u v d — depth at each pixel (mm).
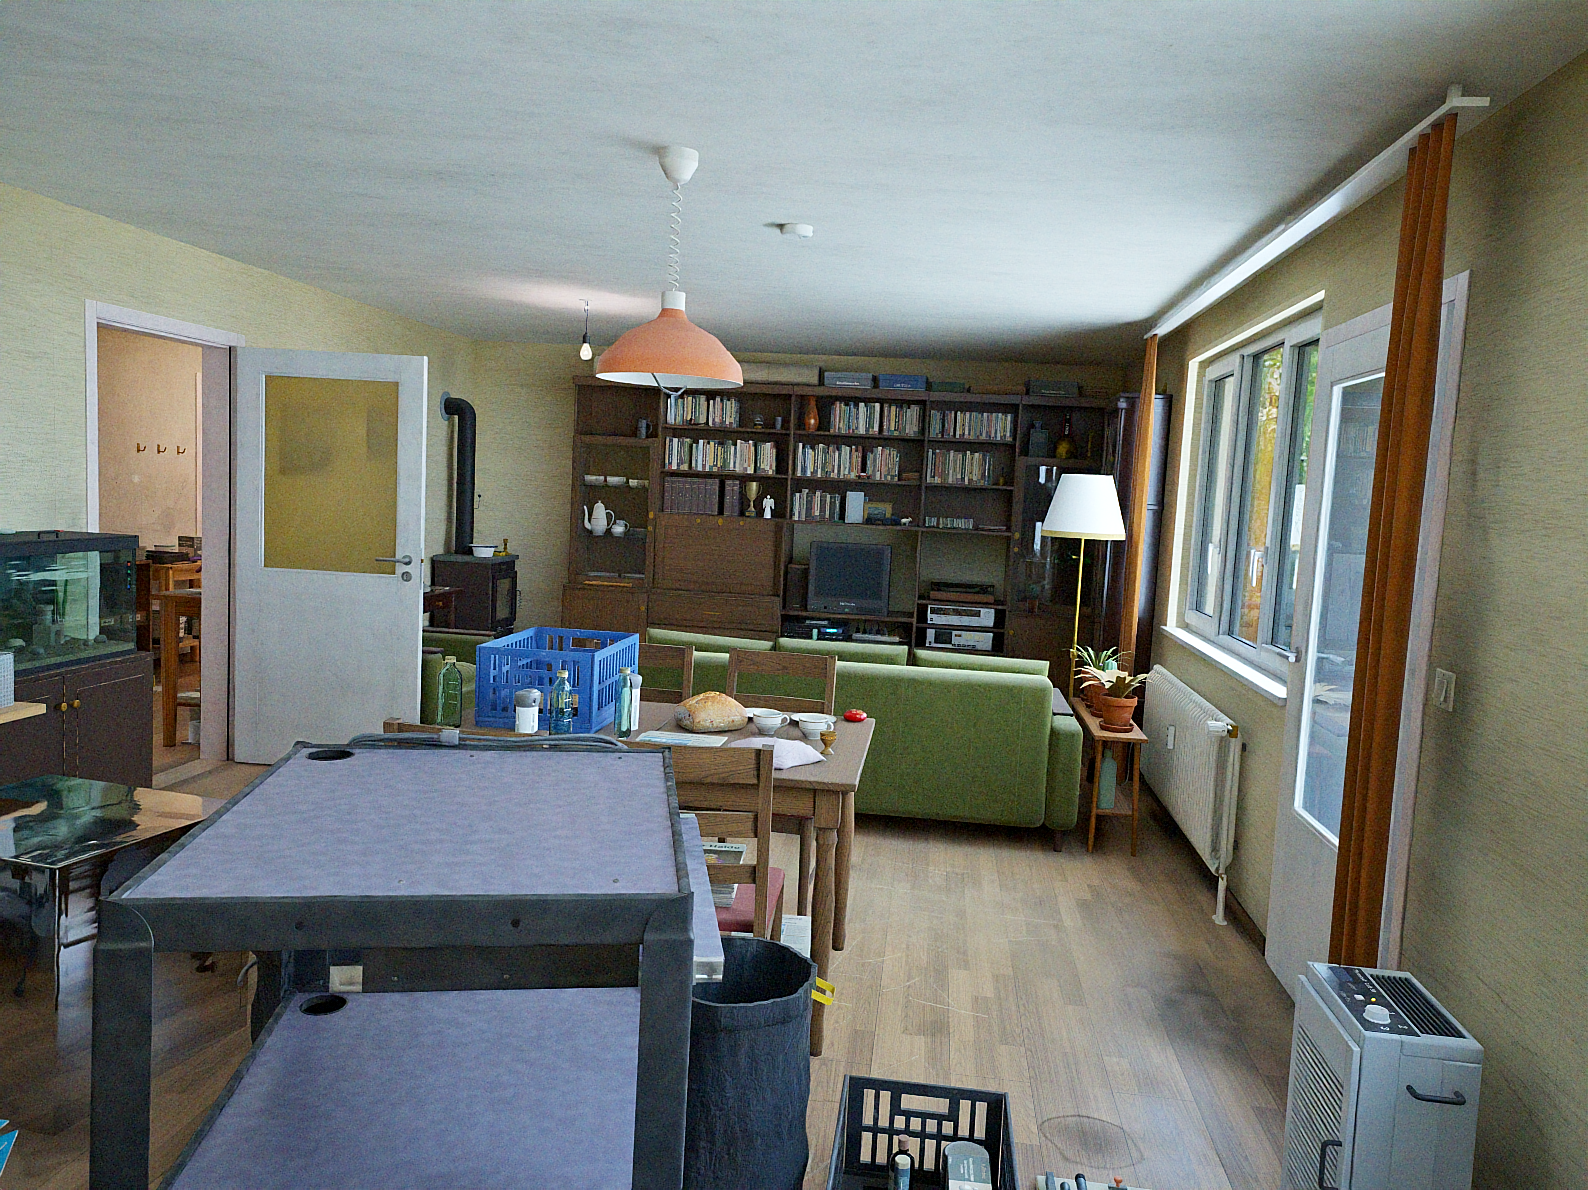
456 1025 1709
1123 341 6547
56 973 2513
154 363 7853
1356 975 2377
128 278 4782
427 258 5113
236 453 5556
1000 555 7954
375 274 5629
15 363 4243
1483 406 2576
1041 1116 2807
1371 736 2618
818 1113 2764
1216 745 4220
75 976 2558
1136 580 5782
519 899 1175
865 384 7686
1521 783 2314
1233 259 4263
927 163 3217
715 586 7828
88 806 2921
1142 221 3755
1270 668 4347
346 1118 1458
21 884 2521
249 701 5600
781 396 8019
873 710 4875
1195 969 3744
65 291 4456
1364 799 2632
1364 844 2574
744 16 2281
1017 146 3022
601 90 2761
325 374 5430
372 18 2407
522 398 8239
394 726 2666
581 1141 1432
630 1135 1450
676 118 2939
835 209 3798
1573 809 2130
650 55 2516
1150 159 3082
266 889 1176
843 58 2472
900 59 2461
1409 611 2555
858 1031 3187
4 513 4233
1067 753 4799
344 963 1211
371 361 5407
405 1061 1601
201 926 1129
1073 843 5031
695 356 3116
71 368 4506
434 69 2687
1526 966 2260
